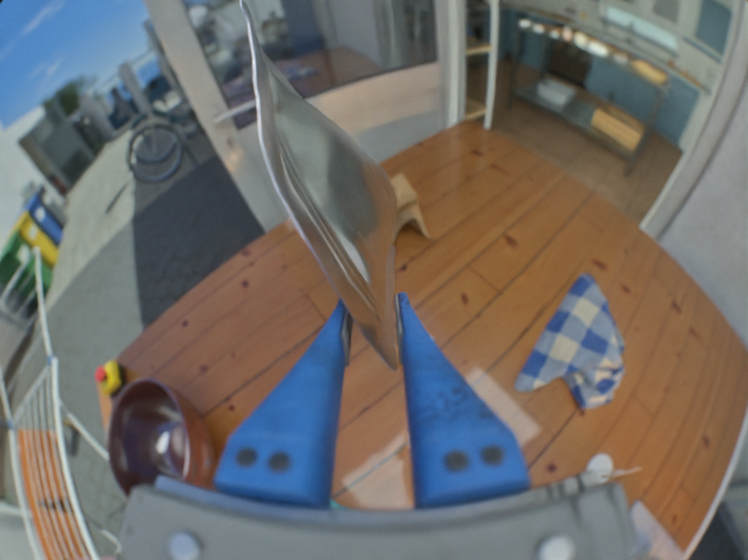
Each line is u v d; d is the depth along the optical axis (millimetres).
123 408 388
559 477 355
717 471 219
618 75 2057
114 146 4470
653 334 436
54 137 3142
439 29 707
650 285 491
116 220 2468
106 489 1009
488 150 787
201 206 2170
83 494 960
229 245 1853
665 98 1695
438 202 694
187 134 3244
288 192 96
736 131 211
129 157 2180
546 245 590
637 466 317
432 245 630
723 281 416
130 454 371
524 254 586
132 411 409
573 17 2155
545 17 2244
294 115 124
